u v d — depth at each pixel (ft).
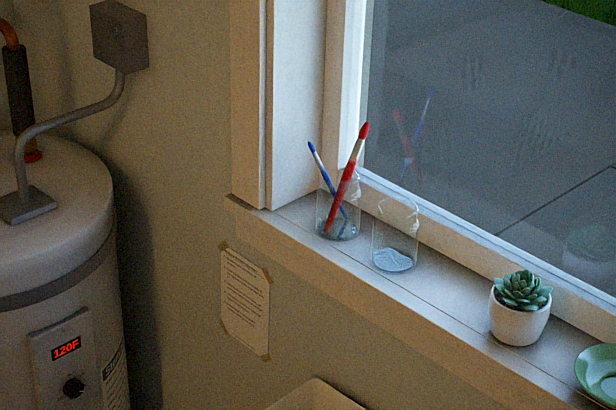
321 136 5.757
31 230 5.856
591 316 4.838
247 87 5.390
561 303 4.942
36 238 5.817
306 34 5.330
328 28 5.399
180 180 6.285
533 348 4.796
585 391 4.562
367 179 5.686
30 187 6.163
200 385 7.054
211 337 6.708
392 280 5.208
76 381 6.257
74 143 6.767
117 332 6.710
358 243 5.474
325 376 5.931
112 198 6.327
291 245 5.533
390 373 5.483
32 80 7.197
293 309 5.918
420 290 5.145
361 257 5.368
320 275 5.540
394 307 5.101
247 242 5.928
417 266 5.314
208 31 5.539
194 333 6.851
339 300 5.500
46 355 6.054
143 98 6.248
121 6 5.989
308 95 5.538
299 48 5.337
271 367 6.315
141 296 7.201
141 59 6.004
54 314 6.022
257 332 6.274
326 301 5.661
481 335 4.866
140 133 6.420
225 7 5.360
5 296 5.771
